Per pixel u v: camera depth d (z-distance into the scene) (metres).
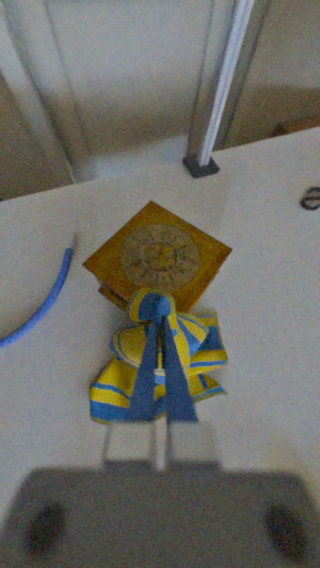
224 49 0.255
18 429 0.215
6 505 0.190
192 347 0.170
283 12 0.670
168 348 0.096
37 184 0.857
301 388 0.242
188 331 0.167
